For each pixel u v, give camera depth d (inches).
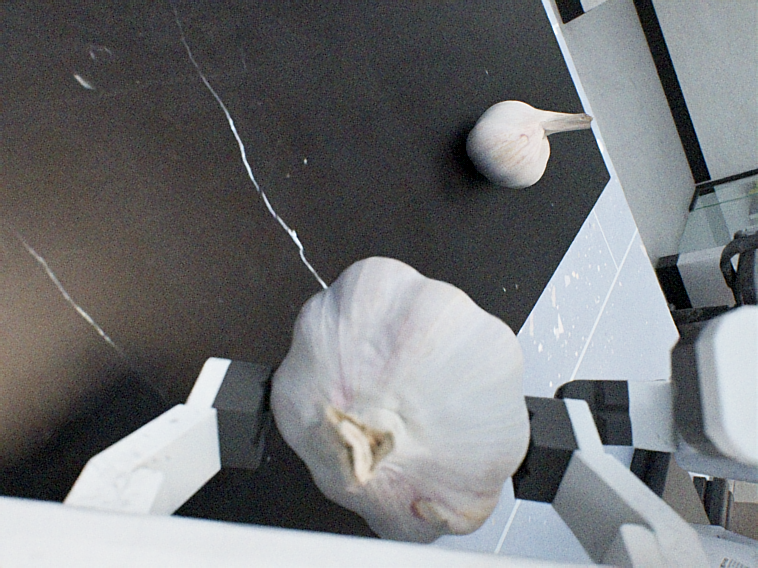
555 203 17.84
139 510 3.67
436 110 13.71
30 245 6.63
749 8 137.24
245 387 4.78
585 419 4.85
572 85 20.95
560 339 16.43
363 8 12.31
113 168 7.54
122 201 7.54
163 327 7.63
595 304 18.82
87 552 3.09
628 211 23.16
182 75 8.60
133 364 7.25
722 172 157.41
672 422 6.57
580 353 17.25
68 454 6.51
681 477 17.55
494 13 17.16
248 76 9.56
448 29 14.89
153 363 7.44
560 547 14.25
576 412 4.92
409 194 12.27
